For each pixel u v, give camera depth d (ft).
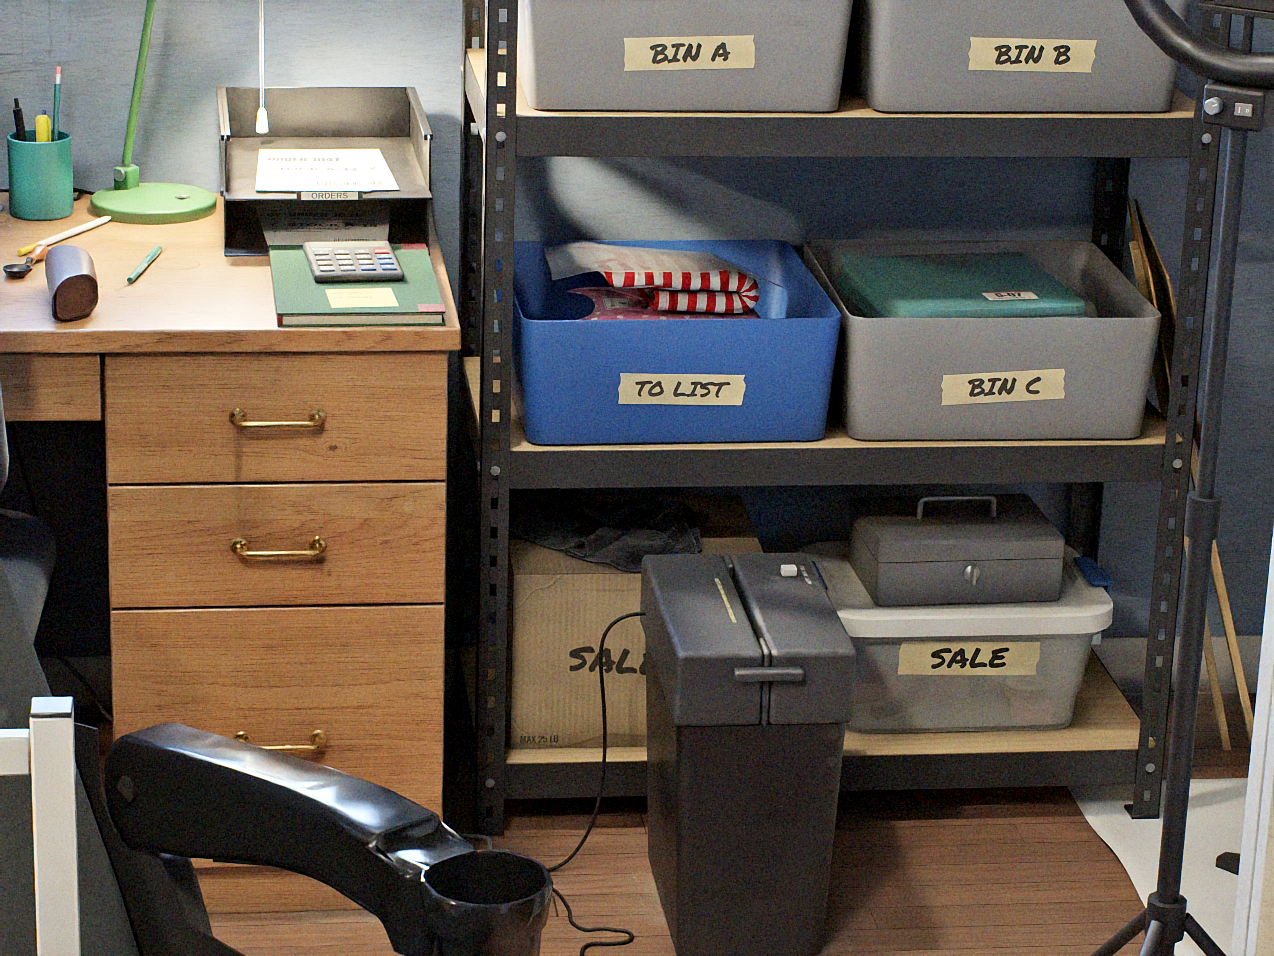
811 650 11.944
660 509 13.523
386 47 13.674
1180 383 13.108
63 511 14.169
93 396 11.773
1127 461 13.202
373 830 8.585
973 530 13.640
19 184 13.070
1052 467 13.169
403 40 13.673
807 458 13.023
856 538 13.881
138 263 12.532
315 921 12.597
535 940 8.409
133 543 11.977
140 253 12.675
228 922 12.566
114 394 11.780
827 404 13.041
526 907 8.297
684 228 14.099
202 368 11.789
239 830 9.051
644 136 12.500
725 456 12.976
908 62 12.562
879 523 13.688
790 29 12.456
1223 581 14.147
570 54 12.401
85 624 14.354
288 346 11.755
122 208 13.126
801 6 12.424
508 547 13.499
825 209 14.151
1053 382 13.079
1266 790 8.418
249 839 9.022
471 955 8.337
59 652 14.382
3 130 13.586
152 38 13.538
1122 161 14.168
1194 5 14.056
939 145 12.660
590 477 12.933
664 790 12.508
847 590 13.749
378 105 13.643
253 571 12.072
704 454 12.962
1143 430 13.364
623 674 13.383
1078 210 14.298
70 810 6.294
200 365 11.785
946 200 14.206
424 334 11.804
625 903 12.830
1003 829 13.606
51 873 6.333
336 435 11.937
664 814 12.547
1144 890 12.974
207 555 12.028
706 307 13.109
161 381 11.786
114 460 11.862
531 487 12.916
